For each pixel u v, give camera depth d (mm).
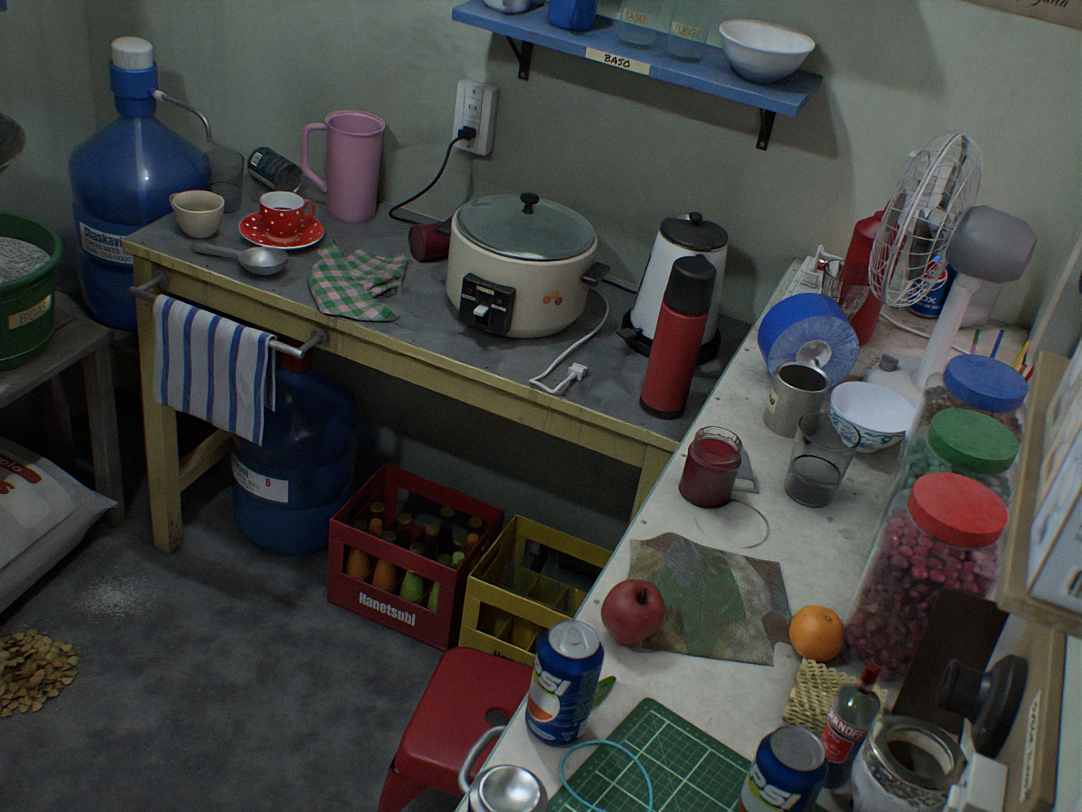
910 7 1825
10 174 2425
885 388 1645
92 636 2333
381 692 2323
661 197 2152
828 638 1241
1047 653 899
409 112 2274
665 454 1892
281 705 2262
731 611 1308
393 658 2400
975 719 960
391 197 2390
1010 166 1883
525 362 1976
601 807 1073
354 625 2459
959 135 1563
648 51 1897
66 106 2507
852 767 1151
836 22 1880
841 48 1896
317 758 2175
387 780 1953
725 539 1419
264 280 2071
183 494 2714
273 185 2326
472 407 2580
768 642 1283
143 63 2201
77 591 2424
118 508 2579
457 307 2025
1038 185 1880
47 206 2557
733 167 2068
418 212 2382
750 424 1632
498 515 2484
